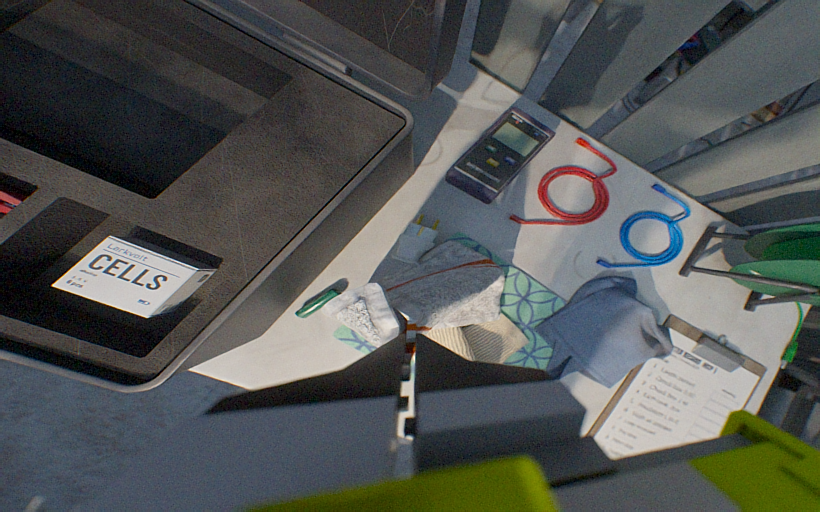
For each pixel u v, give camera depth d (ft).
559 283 1.084
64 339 0.500
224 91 0.789
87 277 0.544
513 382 0.213
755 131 0.892
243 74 0.713
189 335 0.542
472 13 3.647
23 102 0.689
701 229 1.258
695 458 0.173
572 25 3.988
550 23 0.835
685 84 0.839
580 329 1.065
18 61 0.691
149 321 0.607
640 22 0.735
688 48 3.774
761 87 0.761
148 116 0.746
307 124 0.609
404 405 0.256
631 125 1.071
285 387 0.189
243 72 0.700
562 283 1.087
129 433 2.641
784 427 4.199
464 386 0.203
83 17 0.724
